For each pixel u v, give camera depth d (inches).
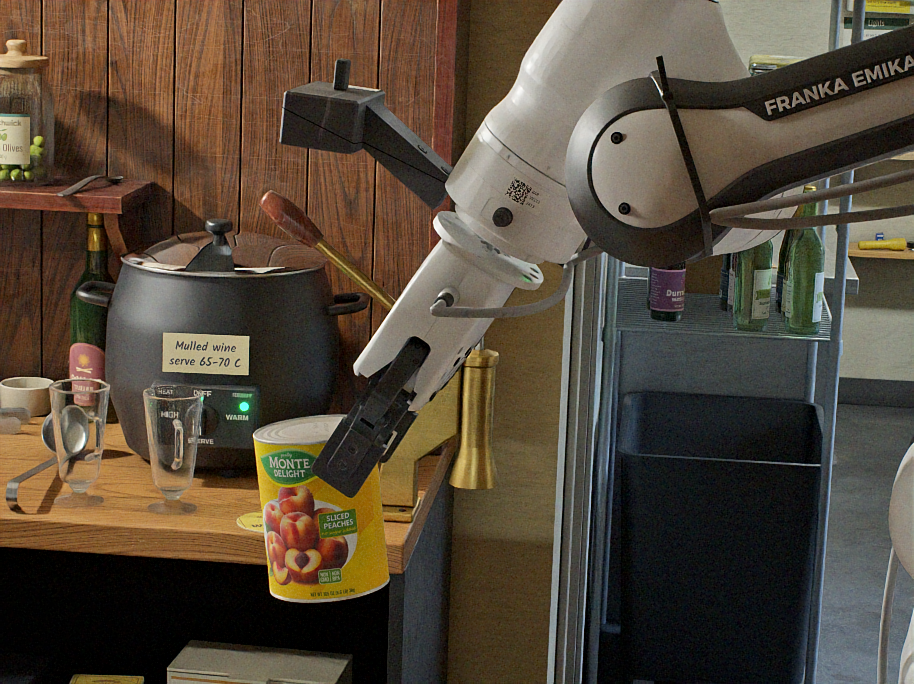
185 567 127.17
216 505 105.76
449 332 49.53
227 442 107.96
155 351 108.39
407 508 104.82
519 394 123.04
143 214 122.19
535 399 123.00
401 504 104.94
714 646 185.74
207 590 127.31
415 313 49.56
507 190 48.73
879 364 308.86
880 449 284.52
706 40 47.76
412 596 105.69
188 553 101.93
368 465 50.90
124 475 110.53
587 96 47.89
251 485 109.59
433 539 114.36
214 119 121.13
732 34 301.86
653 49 47.62
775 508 182.15
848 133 43.12
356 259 121.87
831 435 178.52
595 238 45.41
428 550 112.10
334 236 121.74
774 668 185.66
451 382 103.49
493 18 119.01
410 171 50.40
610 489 208.35
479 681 126.68
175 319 107.88
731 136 43.60
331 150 49.87
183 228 122.54
